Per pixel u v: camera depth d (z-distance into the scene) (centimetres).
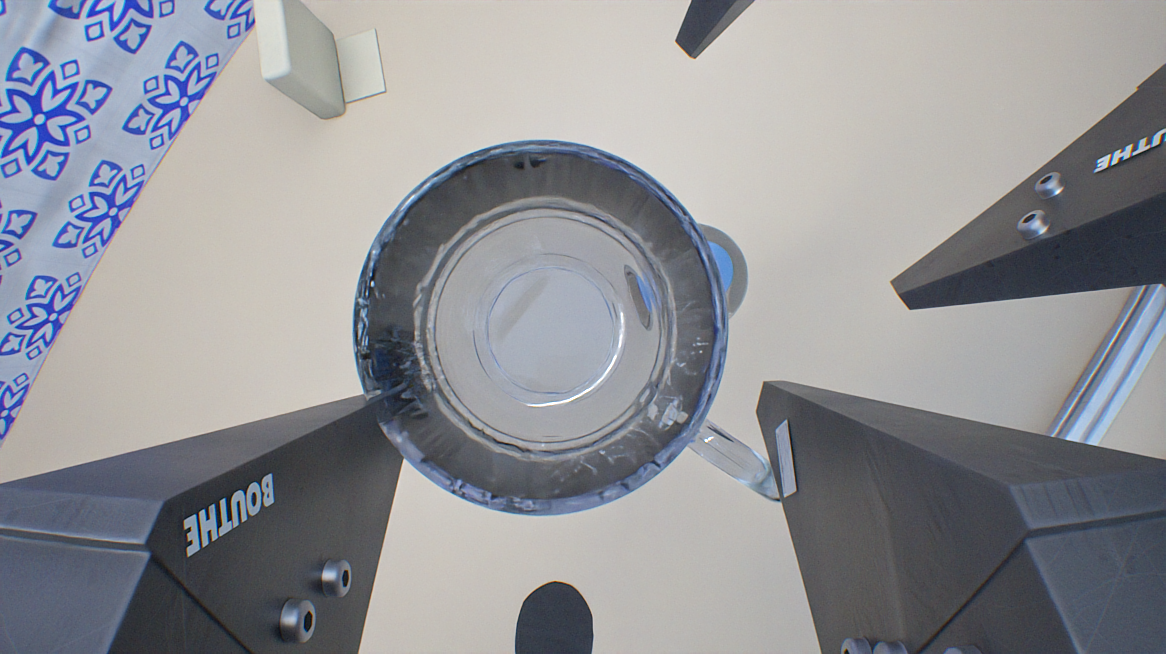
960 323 46.6
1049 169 12.3
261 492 7.7
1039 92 46.2
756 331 48.0
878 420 9.2
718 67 48.6
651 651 48.3
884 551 8.2
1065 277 10.5
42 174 41.9
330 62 49.2
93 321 53.1
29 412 53.7
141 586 5.3
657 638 48.3
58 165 42.8
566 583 48.8
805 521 11.5
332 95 48.4
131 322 52.7
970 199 46.7
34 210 43.1
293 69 41.9
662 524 48.4
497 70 50.1
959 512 6.4
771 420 13.8
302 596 8.7
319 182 51.2
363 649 50.3
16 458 53.8
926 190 47.0
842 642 9.5
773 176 48.1
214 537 6.5
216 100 52.3
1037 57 46.3
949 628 6.5
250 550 7.3
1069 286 10.6
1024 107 46.4
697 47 13.2
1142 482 5.4
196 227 52.2
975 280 12.1
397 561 50.1
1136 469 5.6
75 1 35.7
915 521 7.4
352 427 11.1
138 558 5.4
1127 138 10.4
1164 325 42.1
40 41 35.2
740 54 48.5
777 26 48.2
